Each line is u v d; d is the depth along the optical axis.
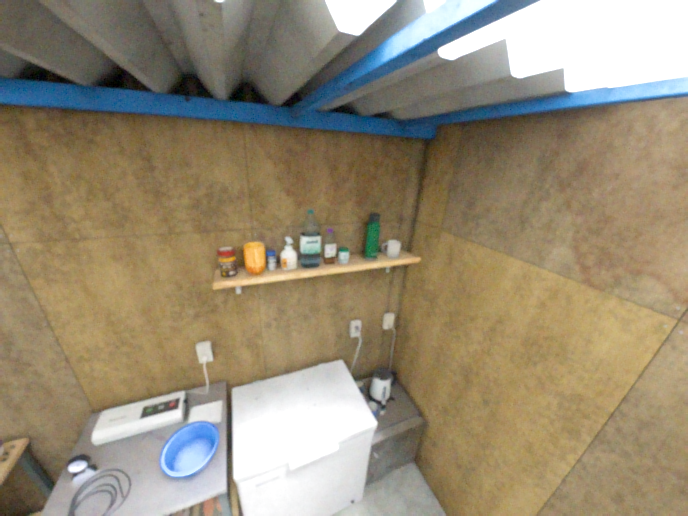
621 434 0.785
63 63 0.647
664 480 0.703
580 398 0.882
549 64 0.483
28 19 0.496
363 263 1.424
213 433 1.186
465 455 1.423
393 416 1.727
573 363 0.892
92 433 1.153
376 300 1.777
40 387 1.168
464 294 1.317
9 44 0.492
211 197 1.138
